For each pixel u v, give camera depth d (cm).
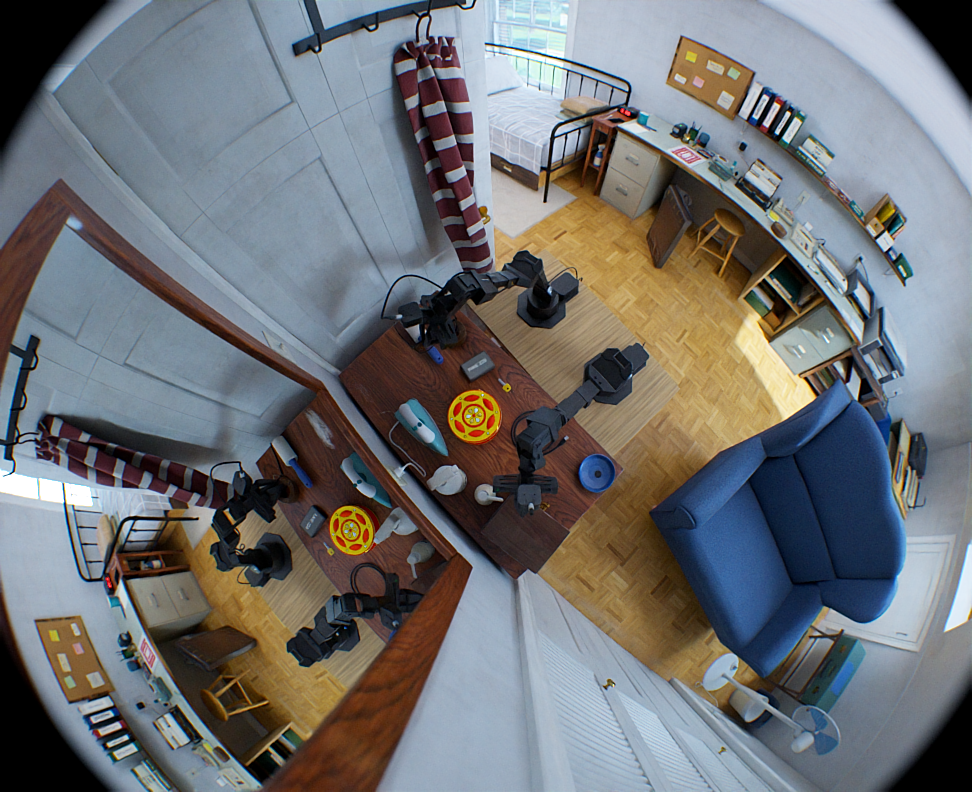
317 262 73.5
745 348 194.8
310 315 86.2
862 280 118.1
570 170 240.0
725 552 119.0
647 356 116.1
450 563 53.1
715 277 212.8
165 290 24.2
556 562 160.7
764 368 190.2
